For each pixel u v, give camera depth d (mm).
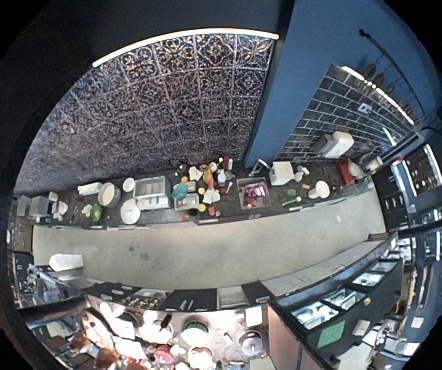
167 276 1942
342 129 889
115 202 1383
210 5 223
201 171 1525
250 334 873
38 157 665
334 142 961
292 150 1261
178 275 1954
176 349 809
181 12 241
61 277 1209
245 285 1743
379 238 1619
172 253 2076
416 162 976
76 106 501
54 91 175
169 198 1413
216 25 323
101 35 209
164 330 867
